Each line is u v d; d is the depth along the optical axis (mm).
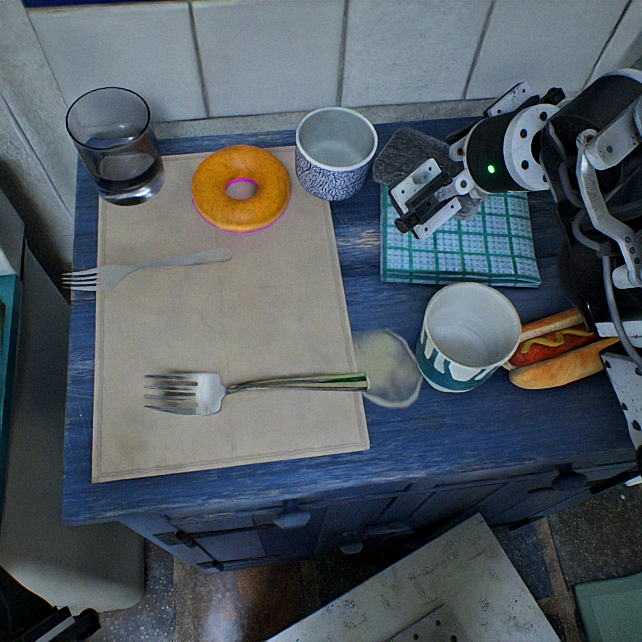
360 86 714
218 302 623
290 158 709
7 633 317
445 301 545
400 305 633
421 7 631
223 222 635
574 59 720
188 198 679
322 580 1294
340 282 640
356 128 672
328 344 609
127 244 650
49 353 816
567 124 362
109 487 542
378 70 696
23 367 724
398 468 560
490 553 880
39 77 657
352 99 730
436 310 548
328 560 1311
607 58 724
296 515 628
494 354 560
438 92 738
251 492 545
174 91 684
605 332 407
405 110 771
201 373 586
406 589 855
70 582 819
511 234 665
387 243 650
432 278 638
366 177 668
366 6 621
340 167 623
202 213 644
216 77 674
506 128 415
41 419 764
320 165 623
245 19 615
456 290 537
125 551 1100
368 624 834
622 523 1369
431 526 1061
